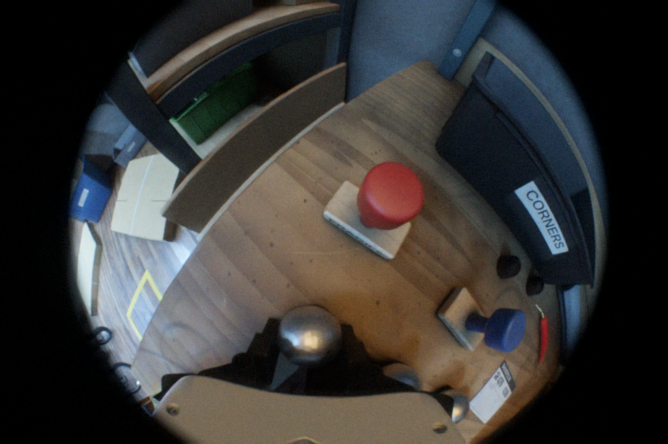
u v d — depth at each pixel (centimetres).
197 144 51.2
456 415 7.5
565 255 10.0
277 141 38.9
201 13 10.0
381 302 13.7
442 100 21.2
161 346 9.9
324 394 8.3
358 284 14.0
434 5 14.0
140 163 93.0
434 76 23.2
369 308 13.5
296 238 14.4
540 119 14.3
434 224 15.9
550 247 11.7
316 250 14.3
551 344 13.0
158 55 10.2
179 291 12.0
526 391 10.5
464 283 14.7
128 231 79.1
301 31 21.2
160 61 11.3
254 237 14.0
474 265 15.3
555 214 9.5
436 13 15.4
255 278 13.3
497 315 8.7
